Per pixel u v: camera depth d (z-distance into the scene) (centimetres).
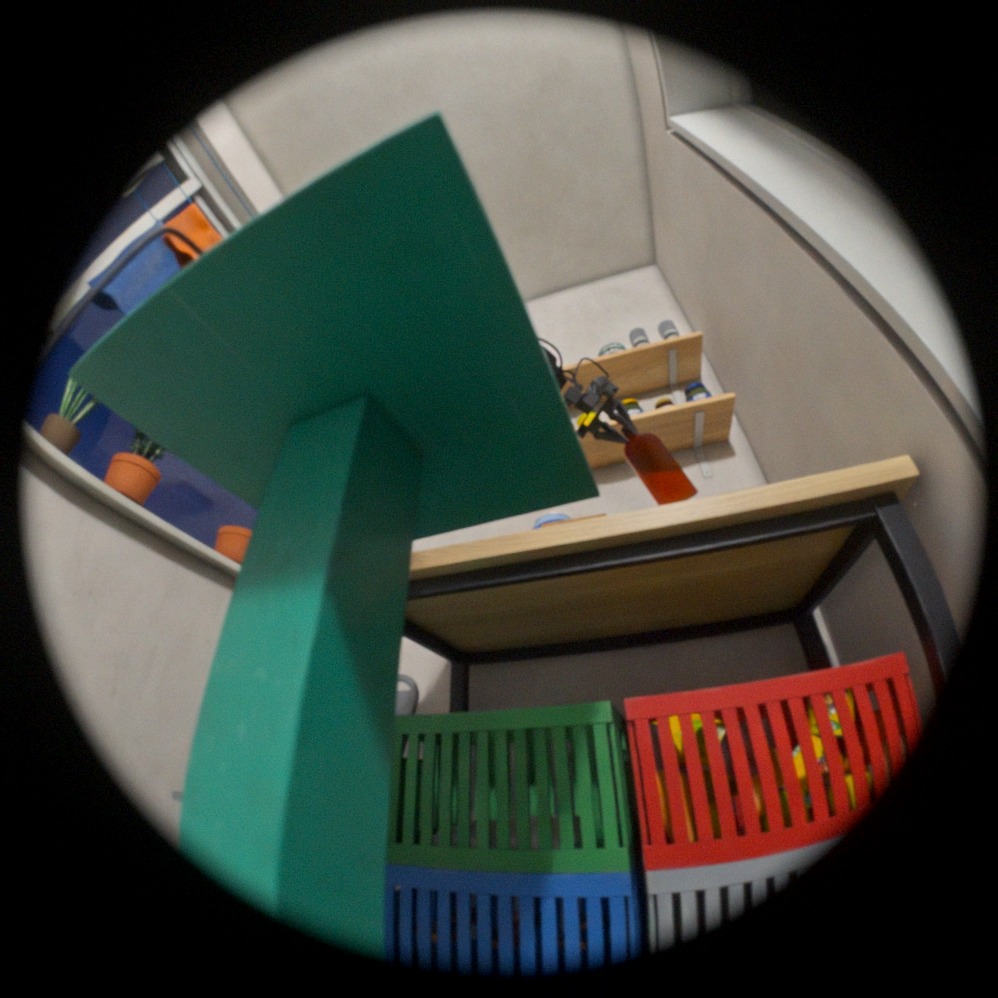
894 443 57.9
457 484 51.1
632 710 58.1
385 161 23.6
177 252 83.3
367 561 33.0
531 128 149.2
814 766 46.7
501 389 39.0
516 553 65.0
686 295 158.2
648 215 177.1
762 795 49.5
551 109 143.6
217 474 48.2
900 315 49.2
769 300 90.1
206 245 88.9
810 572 75.6
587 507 134.5
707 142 96.4
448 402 40.2
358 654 29.4
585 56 127.5
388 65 128.3
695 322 155.6
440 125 22.2
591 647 103.5
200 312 31.1
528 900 48.5
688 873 44.9
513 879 50.5
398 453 41.5
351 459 34.4
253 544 33.6
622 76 132.9
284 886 18.3
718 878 43.4
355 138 149.1
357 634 29.9
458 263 29.3
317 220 26.3
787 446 99.4
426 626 93.5
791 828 43.7
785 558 69.8
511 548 65.3
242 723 24.3
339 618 28.6
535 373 37.6
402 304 31.8
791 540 64.3
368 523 34.3
